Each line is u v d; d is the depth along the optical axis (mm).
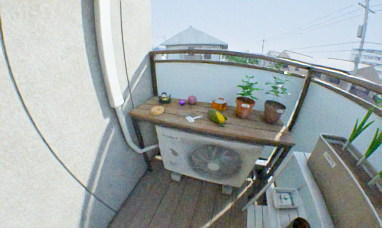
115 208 673
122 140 761
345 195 115
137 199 825
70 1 240
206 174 876
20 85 169
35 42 183
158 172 1108
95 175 533
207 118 698
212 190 941
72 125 402
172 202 836
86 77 442
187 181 1030
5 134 125
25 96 192
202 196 891
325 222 126
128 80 741
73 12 275
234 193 896
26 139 200
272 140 507
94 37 421
